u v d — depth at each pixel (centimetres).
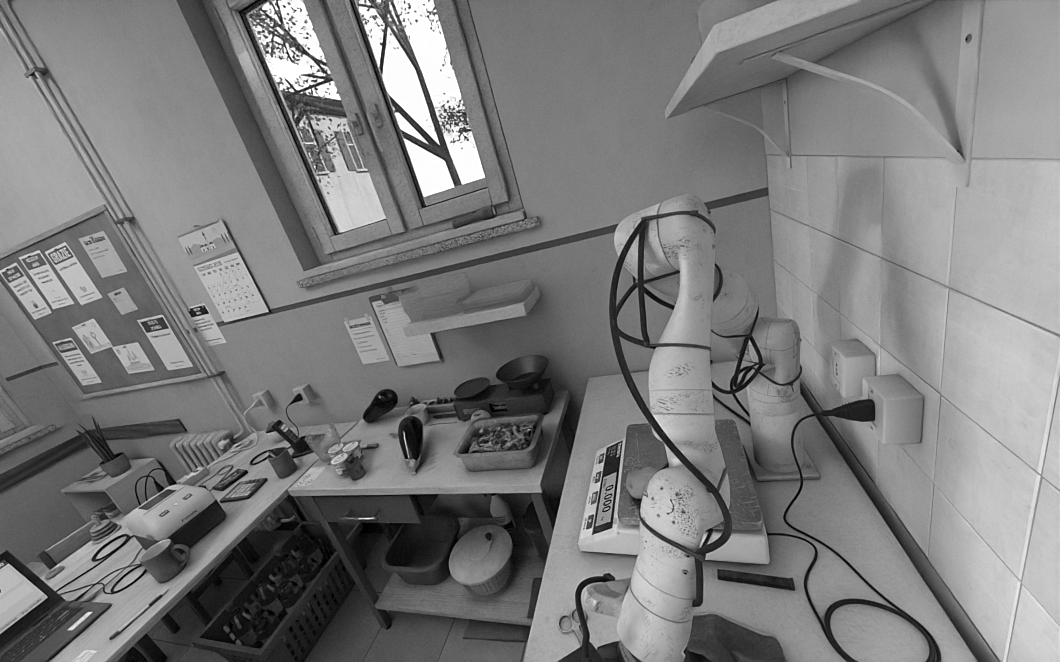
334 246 167.0
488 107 131.8
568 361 150.5
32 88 167.4
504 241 138.6
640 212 51.0
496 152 136.1
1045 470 38.5
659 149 115.2
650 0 102.7
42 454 247.2
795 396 77.3
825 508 74.5
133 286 197.8
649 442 89.0
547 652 65.0
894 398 56.9
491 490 114.8
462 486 117.5
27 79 166.3
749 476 73.0
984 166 39.7
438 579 163.1
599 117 116.1
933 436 55.4
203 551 129.6
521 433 124.2
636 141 116.0
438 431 150.7
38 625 116.9
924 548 62.5
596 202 125.5
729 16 46.6
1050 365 36.2
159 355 214.0
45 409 252.2
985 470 46.5
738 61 43.0
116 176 174.2
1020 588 44.5
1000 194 38.5
